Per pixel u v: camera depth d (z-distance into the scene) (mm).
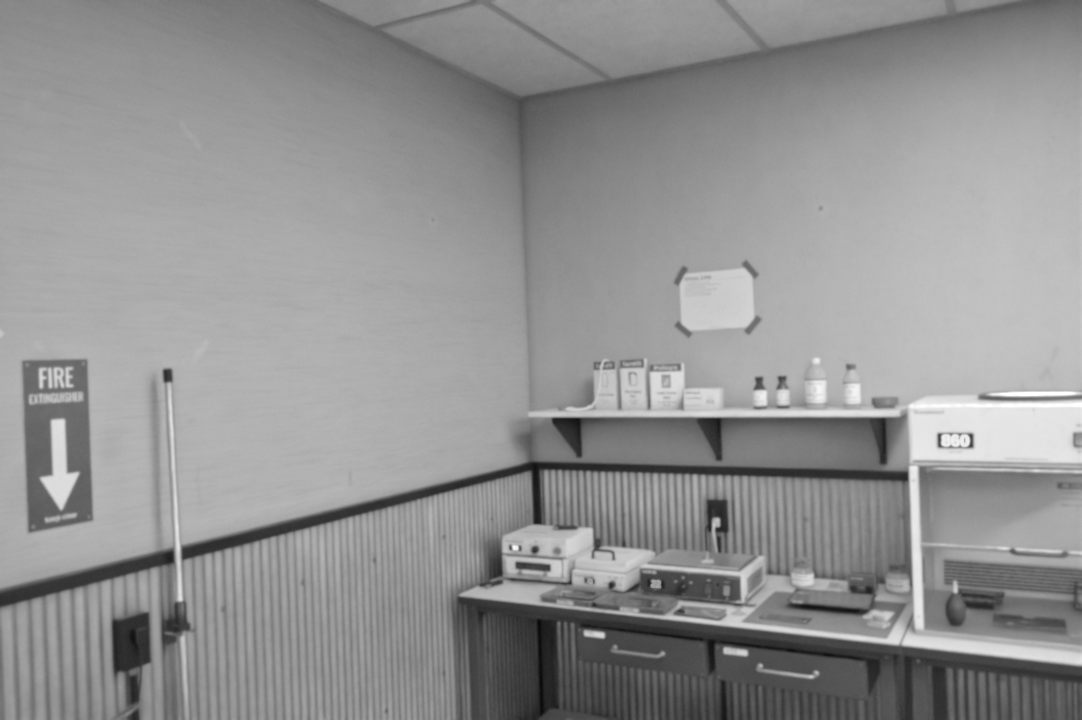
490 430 3510
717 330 3403
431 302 3190
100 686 2004
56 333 1962
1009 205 2935
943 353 3036
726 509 3349
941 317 3037
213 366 2335
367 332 2879
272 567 2470
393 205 3016
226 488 2361
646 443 3547
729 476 3374
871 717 3150
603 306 3623
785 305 3281
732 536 3375
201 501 2289
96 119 2062
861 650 2514
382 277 2954
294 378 2589
